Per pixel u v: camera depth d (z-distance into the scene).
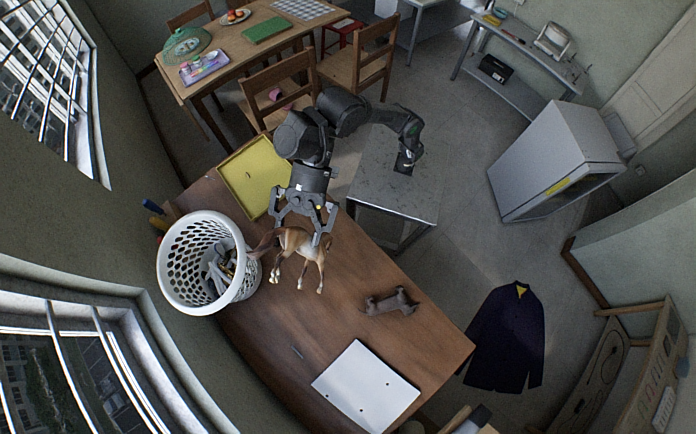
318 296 0.767
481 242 1.580
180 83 1.166
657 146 1.080
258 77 1.001
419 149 0.823
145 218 0.770
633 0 0.631
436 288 1.468
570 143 0.938
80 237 0.372
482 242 1.580
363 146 1.870
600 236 1.162
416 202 0.942
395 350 0.699
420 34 2.170
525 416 1.074
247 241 0.834
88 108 0.779
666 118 0.848
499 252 1.550
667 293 0.693
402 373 0.669
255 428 0.449
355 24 1.853
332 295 0.769
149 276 0.570
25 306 0.182
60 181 0.373
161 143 1.777
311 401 0.634
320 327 0.729
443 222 1.638
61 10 0.669
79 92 0.830
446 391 1.211
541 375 1.182
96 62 1.007
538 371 1.197
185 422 0.364
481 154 1.861
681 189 0.544
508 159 1.492
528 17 1.526
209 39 1.310
